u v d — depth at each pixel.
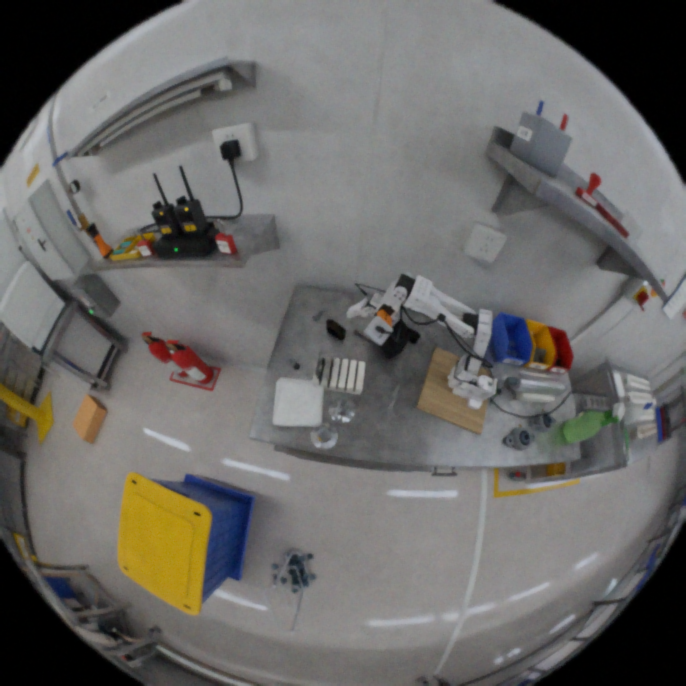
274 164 0.410
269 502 1.105
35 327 0.651
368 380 0.567
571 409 0.525
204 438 1.252
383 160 0.380
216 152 0.375
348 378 0.531
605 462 0.703
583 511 0.930
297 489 1.150
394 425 0.514
